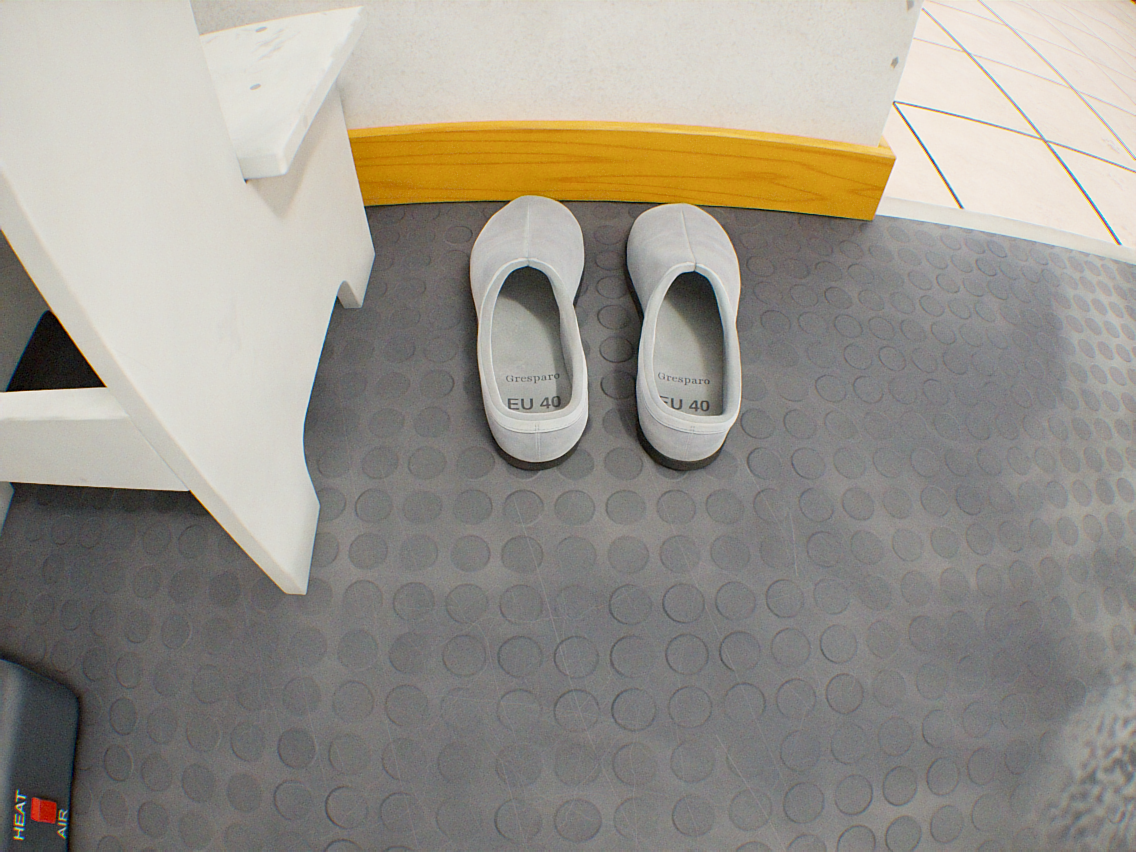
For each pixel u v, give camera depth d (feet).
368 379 1.781
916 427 1.722
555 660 1.395
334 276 1.646
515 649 1.406
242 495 1.137
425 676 1.369
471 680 1.367
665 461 1.616
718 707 1.337
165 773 1.201
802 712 1.325
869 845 1.151
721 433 1.532
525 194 2.149
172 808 1.158
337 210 1.630
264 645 1.386
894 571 1.497
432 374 1.791
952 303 1.993
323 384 1.772
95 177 0.637
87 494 1.571
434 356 1.823
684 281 1.938
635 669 1.385
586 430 1.702
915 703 1.320
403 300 1.935
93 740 1.217
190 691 1.313
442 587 1.478
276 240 1.253
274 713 1.304
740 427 1.713
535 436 1.526
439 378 1.784
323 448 1.665
